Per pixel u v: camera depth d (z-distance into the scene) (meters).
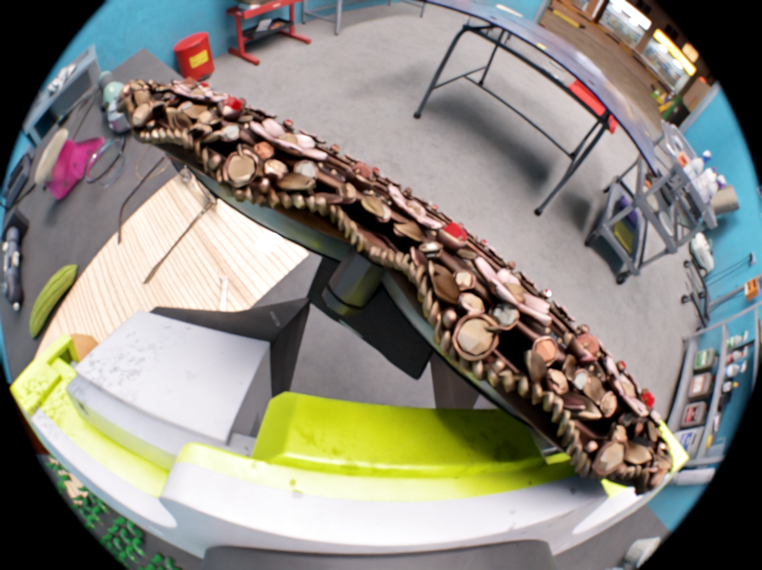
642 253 1.406
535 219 1.553
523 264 1.430
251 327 0.067
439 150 1.621
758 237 0.807
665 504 0.722
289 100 1.634
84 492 0.142
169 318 0.061
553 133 1.938
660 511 0.712
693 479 0.323
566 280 1.443
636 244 1.450
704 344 1.408
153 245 0.301
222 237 0.319
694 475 0.332
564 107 2.188
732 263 1.299
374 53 1.976
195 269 0.301
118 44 0.876
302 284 0.314
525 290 0.082
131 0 0.618
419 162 1.562
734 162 1.346
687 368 1.257
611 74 3.547
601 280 1.492
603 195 1.788
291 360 0.089
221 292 0.292
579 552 0.212
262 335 0.065
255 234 0.326
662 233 1.038
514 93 2.063
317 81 1.738
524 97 2.072
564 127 2.023
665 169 2.444
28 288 0.222
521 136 1.823
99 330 0.249
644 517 0.225
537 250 1.477
